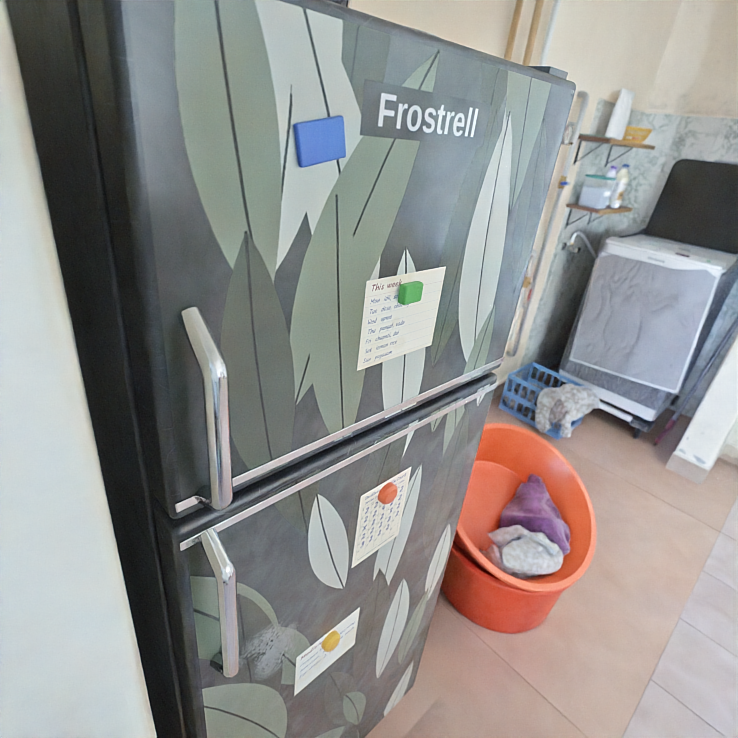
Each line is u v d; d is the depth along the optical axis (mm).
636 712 1323
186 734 676
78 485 232
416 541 803
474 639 1462
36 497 220
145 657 750
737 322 2287
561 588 1351
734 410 2111
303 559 576
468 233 536
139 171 277
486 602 1431
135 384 378
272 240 359
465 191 500
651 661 1461
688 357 2262
